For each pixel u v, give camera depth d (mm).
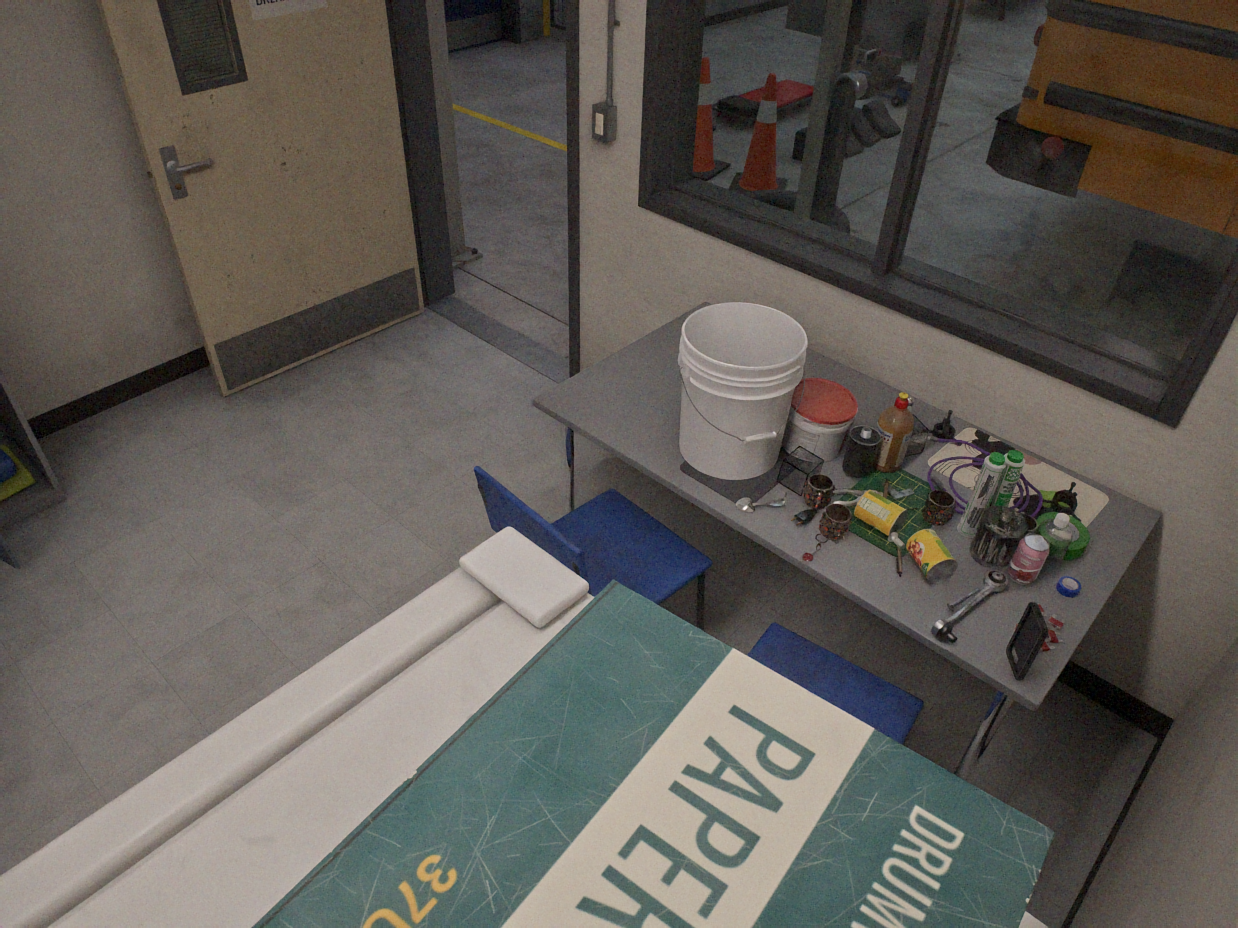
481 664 675
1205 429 2052
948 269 4783
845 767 392
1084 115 3894
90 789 2340
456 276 4577
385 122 3630
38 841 2223
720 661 436
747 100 6440
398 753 614
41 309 3262
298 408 3673
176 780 597
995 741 2530
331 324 3923
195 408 3657
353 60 3397
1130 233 5226
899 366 2572
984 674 1810
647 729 405
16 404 2913
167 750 2440
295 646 2731
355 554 3040
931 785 386
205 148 3155
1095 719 2592
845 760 395
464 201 5299
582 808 374
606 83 2831
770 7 9267
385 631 701
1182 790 1707
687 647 442
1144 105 3706
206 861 550
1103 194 3997
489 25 7882
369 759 610
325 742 619
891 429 2198
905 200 2389
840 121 3832
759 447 2188
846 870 356
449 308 4317
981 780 2433
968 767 2049
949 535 2119
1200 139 3607
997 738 2537
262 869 548
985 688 2672
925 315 2420
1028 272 4787
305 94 3326
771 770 390
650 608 461
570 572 734
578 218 3219
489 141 6078
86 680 2609
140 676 2627
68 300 3321
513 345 4074
